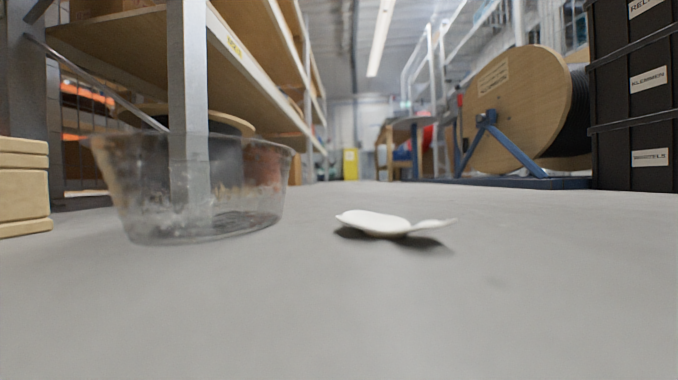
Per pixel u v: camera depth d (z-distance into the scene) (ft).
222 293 0.320
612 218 0.686
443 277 0.347
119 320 0.255
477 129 3.111
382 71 16.812
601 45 1.592
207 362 0.193
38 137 1.925
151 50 2.403
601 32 1.585
